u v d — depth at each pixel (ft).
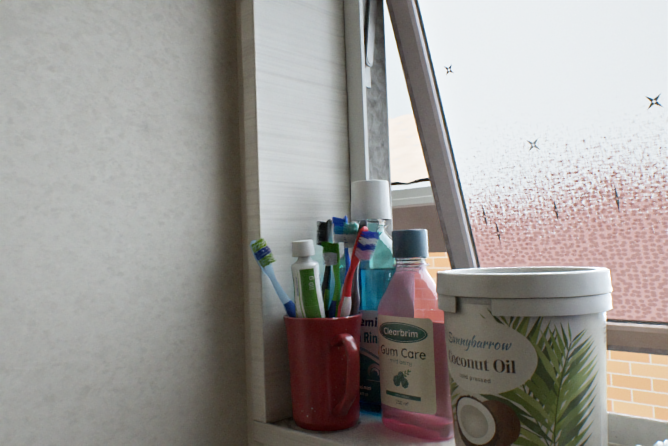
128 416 1.720
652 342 2.097
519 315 1.316
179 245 1.872
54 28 1.638
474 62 2.246
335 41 2.233
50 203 1.602
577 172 2.124
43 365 1.564
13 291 1.523
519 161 2.254
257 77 1.954
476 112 2.306
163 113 1.861
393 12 2.352
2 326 1.500
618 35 1.899
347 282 1.792
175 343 1.841
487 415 1.372
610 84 1.960
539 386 1.317
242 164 2.051
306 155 2.090
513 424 1.336
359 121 2.210
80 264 1.649
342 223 1.981
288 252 2.003
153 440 1.770
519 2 2.067
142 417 1.750
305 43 2.120
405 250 1.752
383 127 2.372
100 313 1.680
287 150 2.028
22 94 1.568
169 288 1.838
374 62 2.357
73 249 1.638
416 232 1.751
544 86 2.103
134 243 1.766
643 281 2.095
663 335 2.064
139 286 1.769
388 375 1.781
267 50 1.992
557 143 2.138
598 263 2.180
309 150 2.102
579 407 1.320
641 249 2.064
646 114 1.919
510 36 2.125
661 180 1.952
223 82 2.032
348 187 2.234
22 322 1.534
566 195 2.177
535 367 1.318
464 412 1.432
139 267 1.772
